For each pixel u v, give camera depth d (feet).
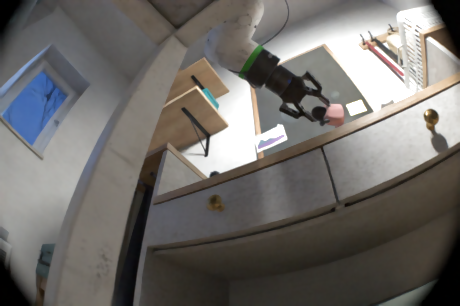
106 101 6.153
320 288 1.762
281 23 5.854
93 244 0.309
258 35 6.198
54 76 5.116
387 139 1.038
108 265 0.312
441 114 0.847
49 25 4.479
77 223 0.302
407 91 2.411
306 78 1.740
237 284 2.285
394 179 0.906
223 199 1.486
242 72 1.763
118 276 1.953
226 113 4.651
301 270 2.011
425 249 1.295
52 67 5.145
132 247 2.050
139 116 0.542
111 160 0.421
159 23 0.854
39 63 4.678
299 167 1.304
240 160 3.577
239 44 1.634
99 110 5.804
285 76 1.732
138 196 2.637
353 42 3.763
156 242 1.566
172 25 0.941
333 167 1.166
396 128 1.032
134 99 0.549
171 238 1.512
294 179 1.274
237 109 4.517
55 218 3.583
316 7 5.333
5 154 2.873
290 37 5.314
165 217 1.690
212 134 4.460
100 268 0.296
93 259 0.295
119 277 1.955
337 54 3.822
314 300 1.708
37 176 3.517
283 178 1.323
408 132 0.965
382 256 1.581
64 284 0.226
